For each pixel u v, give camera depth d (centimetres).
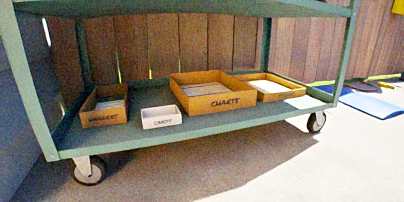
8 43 24.5
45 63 64.4
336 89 56.3
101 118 48.2
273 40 98.9
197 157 56.9
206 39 87.1
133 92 75.6
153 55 82.3
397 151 52.7
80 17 56.0
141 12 63.0
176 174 50.0
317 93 67.3
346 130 68.0
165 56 84.2
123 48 76.9
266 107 59.9
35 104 29.6
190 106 53.3
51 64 69.8
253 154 57.5
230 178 48.2
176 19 79.3
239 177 48.4
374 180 42.2
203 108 54.9
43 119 31.1
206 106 55.0
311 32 105.8
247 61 98.8
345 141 60.8
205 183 46.8
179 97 63.6
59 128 42.3
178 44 84.0
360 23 118.4
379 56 143.7
